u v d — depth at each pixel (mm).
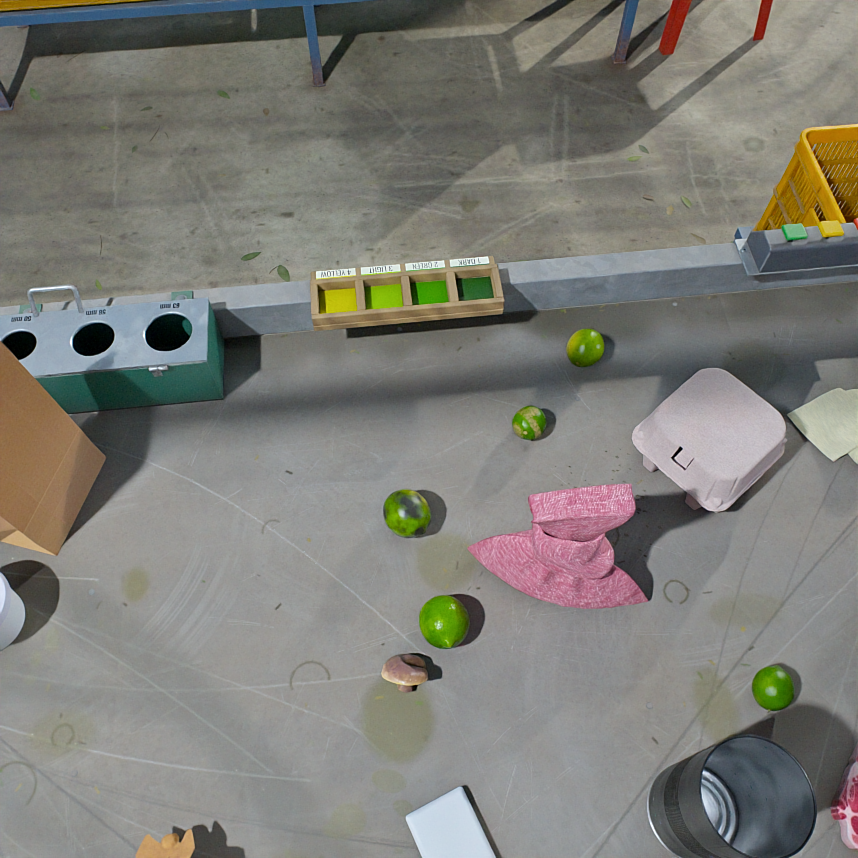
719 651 968
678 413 1003
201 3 2250
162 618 989
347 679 953
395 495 1012
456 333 1196
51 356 1054
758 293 1231
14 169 2351
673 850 850
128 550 1032
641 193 2300
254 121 2448
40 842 870
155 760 910
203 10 2268
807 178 1671
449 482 1078
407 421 1123
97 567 1021
